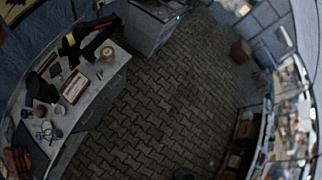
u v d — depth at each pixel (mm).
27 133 335
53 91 480
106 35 607
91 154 1130
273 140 1326
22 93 396
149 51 1603
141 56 1828
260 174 1057
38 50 598
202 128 1815
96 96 670
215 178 1505
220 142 1858
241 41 2525
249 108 2492
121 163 1237
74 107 582
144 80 1721
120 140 1340
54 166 669
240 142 1782
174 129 1649
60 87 572
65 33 641
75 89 579
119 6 1360
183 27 2452
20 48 366
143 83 1704
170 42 2144
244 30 3366
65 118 535
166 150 1504
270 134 1471
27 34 376
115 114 1426
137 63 1765
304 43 1334
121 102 1504
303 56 1654
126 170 1226
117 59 787
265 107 1586
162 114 1657
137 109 1554
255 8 2420
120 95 1527
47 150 399
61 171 738
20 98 376
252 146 1815
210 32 2825
